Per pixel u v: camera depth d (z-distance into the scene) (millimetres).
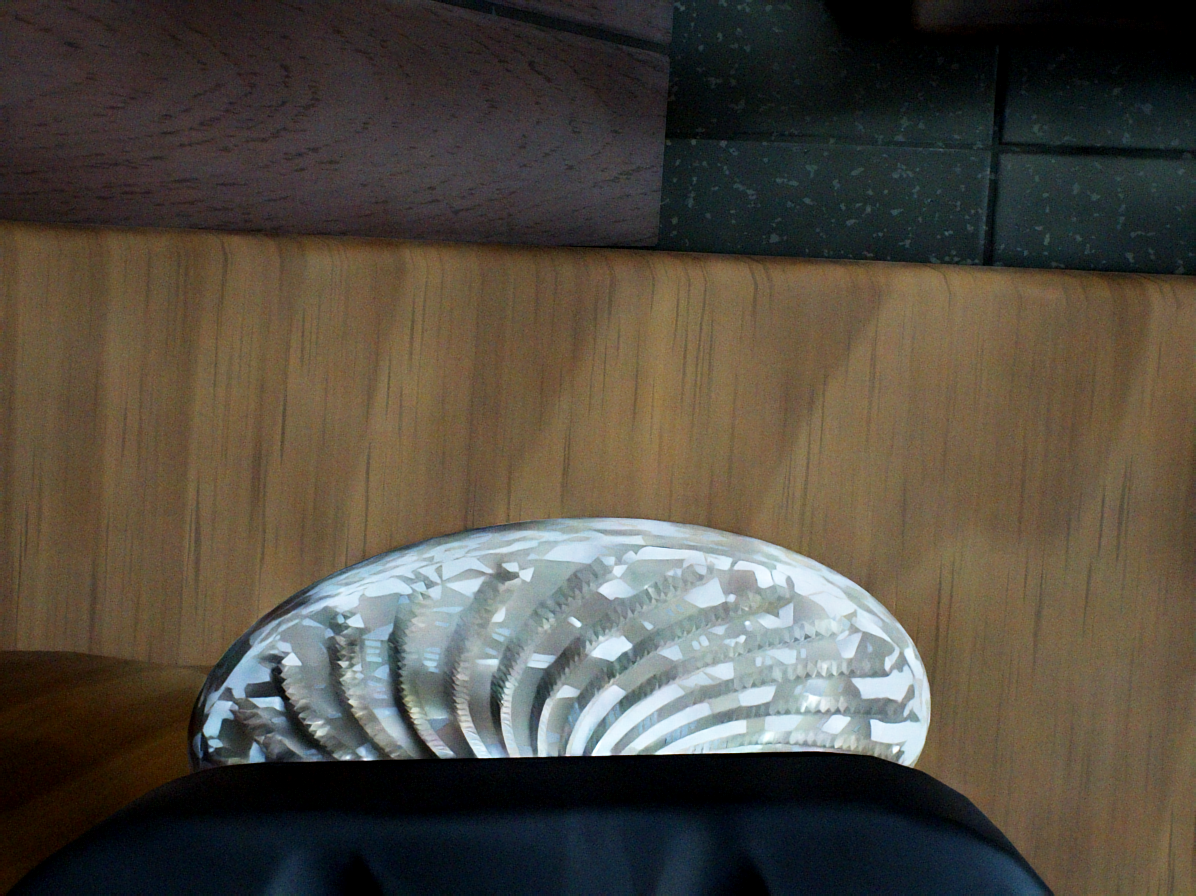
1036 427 516
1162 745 516
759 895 148
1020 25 1337
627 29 1343
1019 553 519
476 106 1154
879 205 1406
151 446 550
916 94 1398
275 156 969
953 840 148
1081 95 1383
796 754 172
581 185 1296
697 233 1424
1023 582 519
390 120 1066
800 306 523
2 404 555
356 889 149
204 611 550
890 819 148
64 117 824
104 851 148
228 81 928
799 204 1413
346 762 172
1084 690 518
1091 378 514
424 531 540
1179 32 1324
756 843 148
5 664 462
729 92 1416
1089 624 517
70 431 553
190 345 547
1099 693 518
